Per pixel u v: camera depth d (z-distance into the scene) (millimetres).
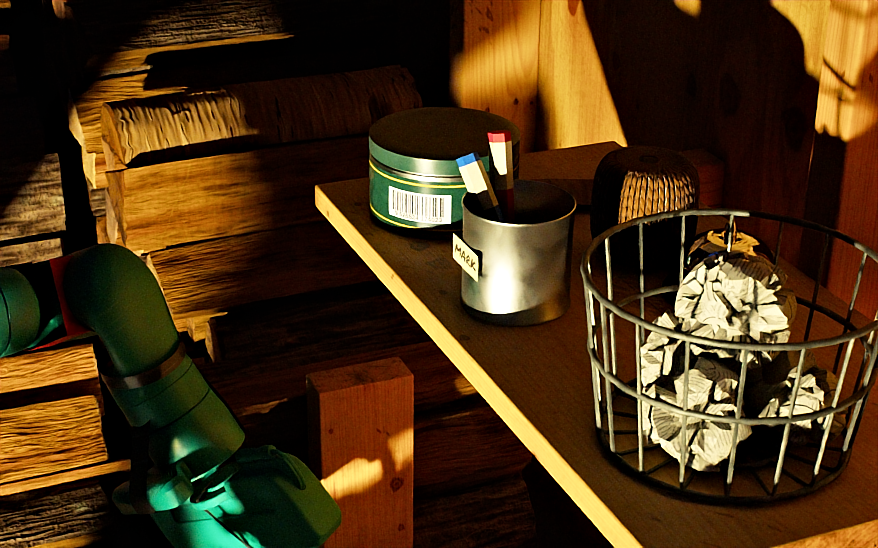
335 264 1608
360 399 1378
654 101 1440
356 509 1427
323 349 1540
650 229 1081
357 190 1228
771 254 1051
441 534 1553
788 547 814
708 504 844
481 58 1621
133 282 1227
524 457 1539
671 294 1057
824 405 863
